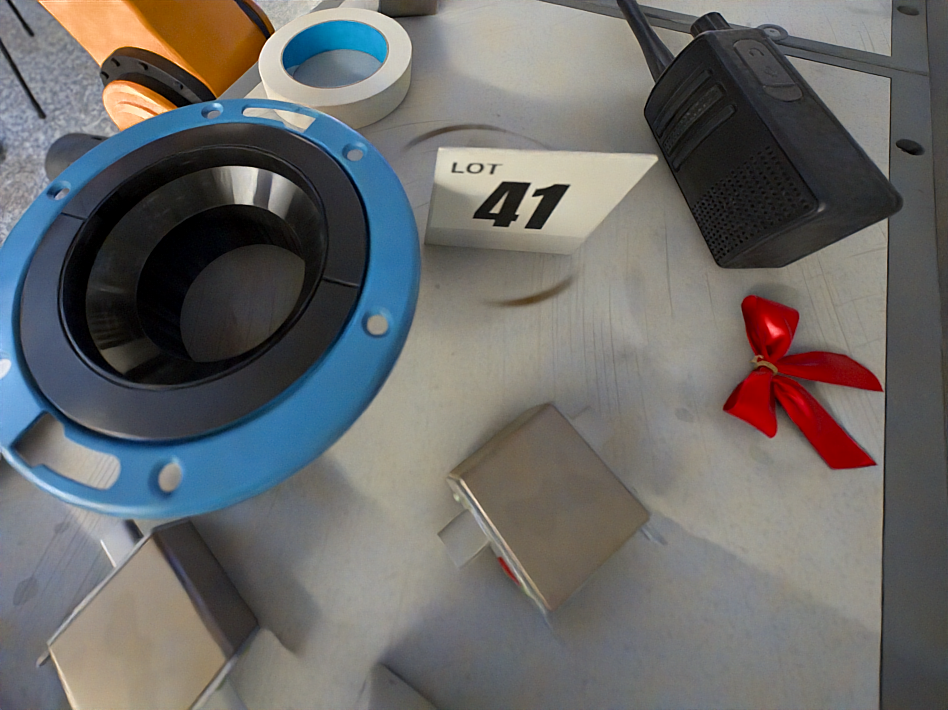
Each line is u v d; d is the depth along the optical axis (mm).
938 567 137
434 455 169
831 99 245
